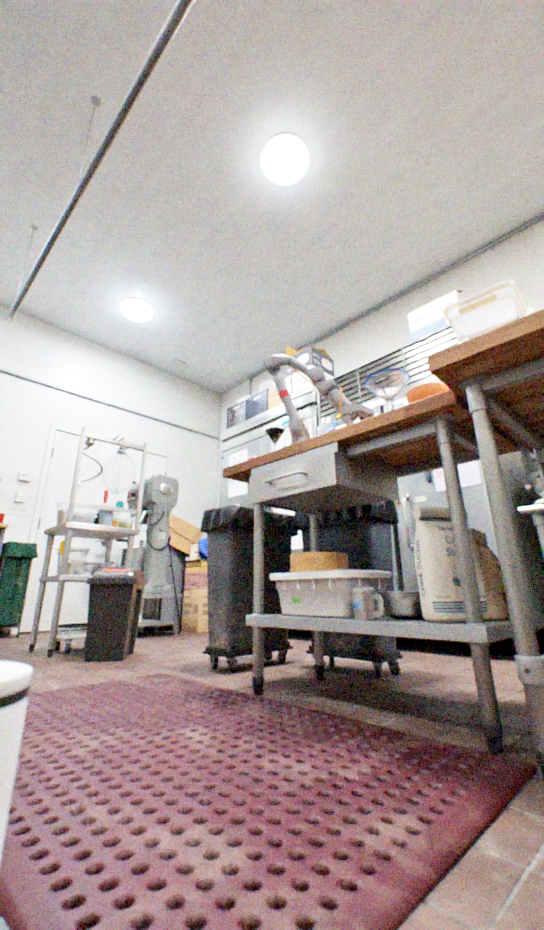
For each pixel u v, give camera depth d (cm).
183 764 84.1
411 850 55.7
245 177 311.4
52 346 474.7
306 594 146.7
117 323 478.2
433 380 281.0
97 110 267.7
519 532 246.6
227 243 369.9
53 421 454.9
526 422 129.2
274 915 44.5
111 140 204.7
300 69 247.4
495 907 47.3
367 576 139.6
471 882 51.4
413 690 152.2
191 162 300.3
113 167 303.5
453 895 49.2
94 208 335.6
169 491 383.6
